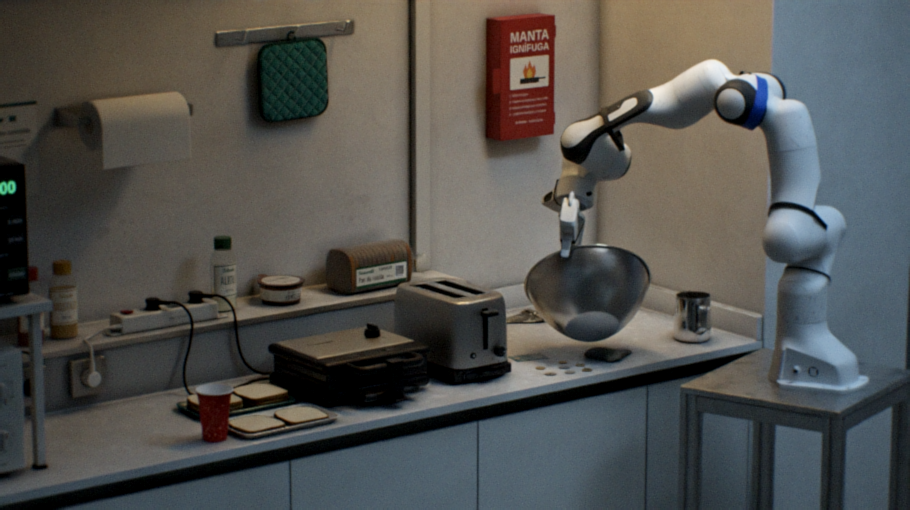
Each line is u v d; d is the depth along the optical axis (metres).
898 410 5.805
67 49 5.597
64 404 5.551
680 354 6.032
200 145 5.846
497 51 6.259
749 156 6.119
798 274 5.679
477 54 6.282
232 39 5.844
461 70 6.261
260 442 5.325
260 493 5.371
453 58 6.240
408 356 5.659
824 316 5.683
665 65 6.319
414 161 6.202
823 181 6.189
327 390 5.563
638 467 6.017
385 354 5.631
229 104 5.874
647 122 5.758
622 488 5.998
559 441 5.853
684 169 6.313
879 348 6.413
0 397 5.010
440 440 5.640
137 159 5.591
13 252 4.973
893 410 5.811
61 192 5.649
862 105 6.225
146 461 5.191
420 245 6.247
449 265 6.344
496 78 6.253
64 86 5.608
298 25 5.890
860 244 6.306
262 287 5.916
